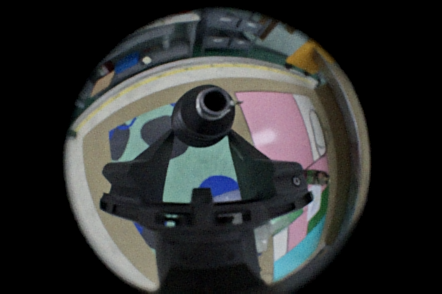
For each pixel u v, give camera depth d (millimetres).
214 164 327
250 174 85
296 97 424
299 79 460
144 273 240
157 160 82
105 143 248
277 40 1071
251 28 649
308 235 446
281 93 398
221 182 330
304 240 438
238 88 352
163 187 97
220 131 79
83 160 210
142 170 61
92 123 225
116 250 223
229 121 79
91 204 214
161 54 870
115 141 260
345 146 388
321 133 467
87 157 219
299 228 414
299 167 59
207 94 61
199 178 318
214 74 338
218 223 56
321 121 479
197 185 316
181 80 313
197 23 664
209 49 1217
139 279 222
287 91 411
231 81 348
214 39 876
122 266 211
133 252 247
